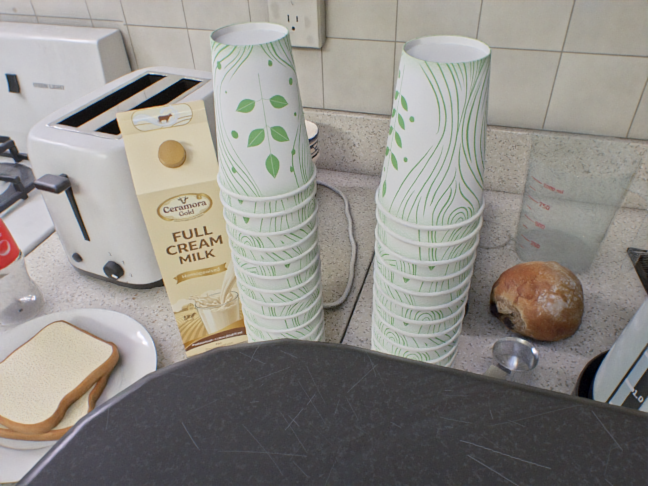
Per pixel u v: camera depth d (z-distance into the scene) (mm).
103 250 621
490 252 692
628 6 619
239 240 428
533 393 125
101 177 552
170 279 500
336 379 129
